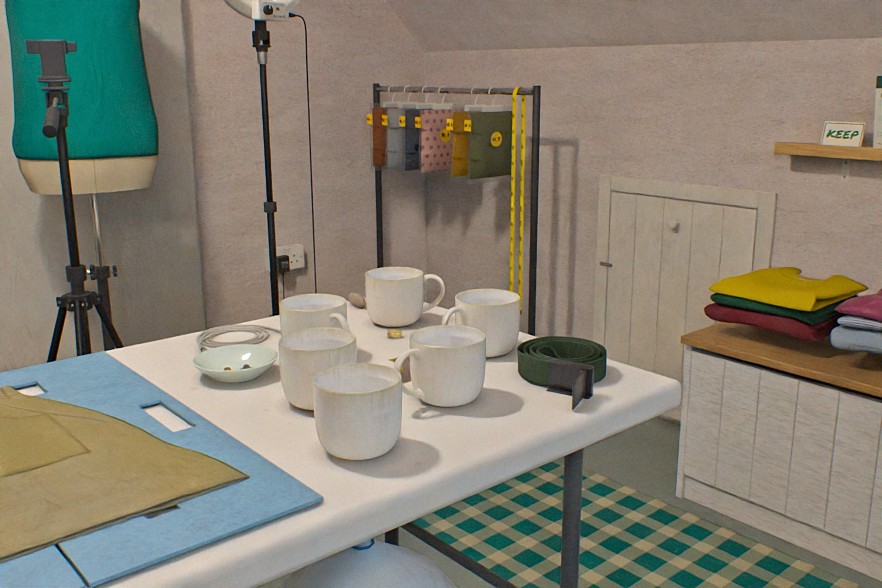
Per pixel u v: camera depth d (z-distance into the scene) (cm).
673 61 260.6
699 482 227.6
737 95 246.5
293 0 187.0
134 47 222.8
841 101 224.4
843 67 222.6
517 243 324.6
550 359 105.5
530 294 281.7
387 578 116.7
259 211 312.0
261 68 184.5
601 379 109.0
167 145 276.6
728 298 211.4
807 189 235.2
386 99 339.6
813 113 230.5
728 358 234.5
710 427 220.9
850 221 227.7
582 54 286.6
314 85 317.3
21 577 66.0
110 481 80.5
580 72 288.5
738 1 230.8
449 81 339.0
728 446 217.7
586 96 288.2
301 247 322.4
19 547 69.2
